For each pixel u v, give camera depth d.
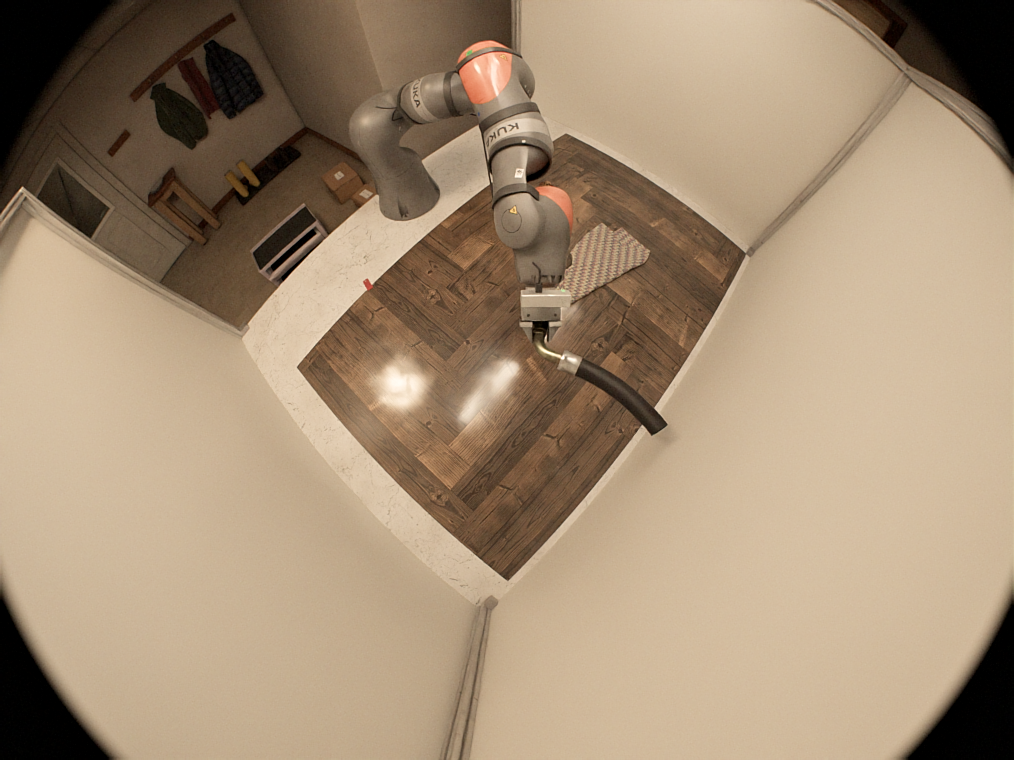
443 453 0.851
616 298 0.948
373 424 0.870
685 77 0.634
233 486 0.429
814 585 0.138
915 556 0.066
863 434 0.177
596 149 1.116
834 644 0.084
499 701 0.330
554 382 0.891
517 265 0.600
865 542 0.117
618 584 0.398
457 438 0.860
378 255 1.001
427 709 0.312
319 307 0.962
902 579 0.067
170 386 0.428
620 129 1.002
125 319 0.365
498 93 0.458
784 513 0.226
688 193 1.041
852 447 0.185
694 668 0.174
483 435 0.861
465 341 0.922
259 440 0.621
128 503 0.195
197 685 0.111
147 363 0.387
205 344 0.675
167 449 0.328
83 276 0.245
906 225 0.176
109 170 0.779
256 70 1.327
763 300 0.637
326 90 1.396
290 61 1.234
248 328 0.948
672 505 0.447
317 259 1.009
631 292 0.953
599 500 0.769
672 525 0.403
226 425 0.539
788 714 0.070
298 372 0.911
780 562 0.188
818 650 0.092
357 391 0.893
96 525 0.127
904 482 0.107
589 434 0.857
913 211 0.158
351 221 1.044
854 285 0.286
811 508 0.195
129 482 0.215
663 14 0.466
